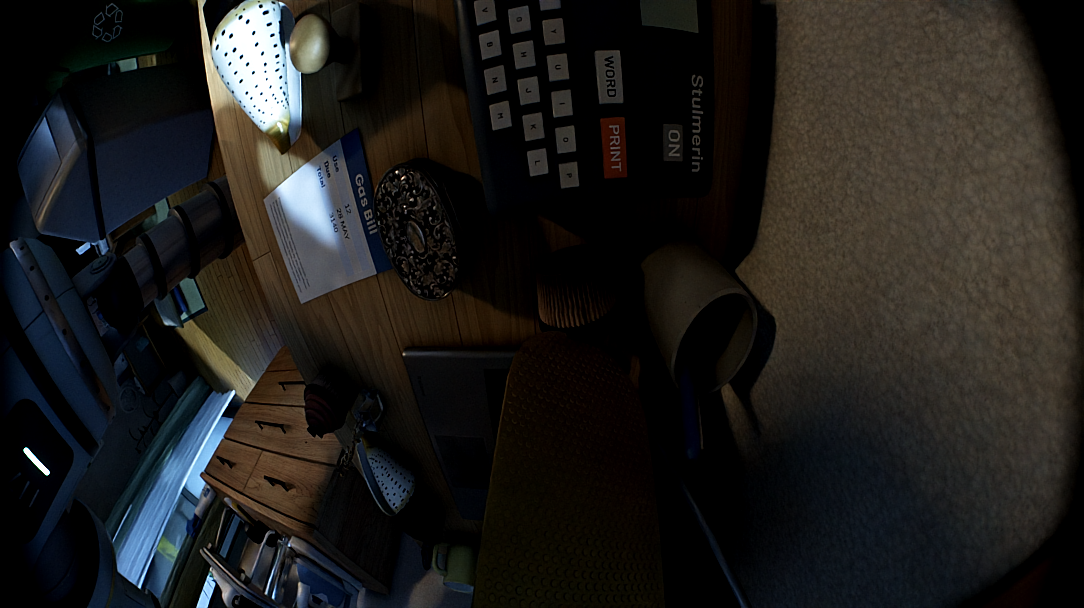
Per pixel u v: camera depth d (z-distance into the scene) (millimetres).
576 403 151
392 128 156
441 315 241
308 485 522
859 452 83
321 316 232
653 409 315
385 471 317
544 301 188
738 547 202
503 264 219
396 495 316
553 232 207
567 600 89
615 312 184
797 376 145
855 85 55
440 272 187
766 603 144
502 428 125
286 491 497
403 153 167
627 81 109
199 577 335
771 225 161
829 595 83
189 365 1123
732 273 226
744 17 107
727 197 187
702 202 192
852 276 90
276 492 487
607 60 102
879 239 66
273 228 174
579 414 147
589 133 124
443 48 132
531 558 96
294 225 178
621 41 98
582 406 151
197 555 363
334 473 565
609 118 118
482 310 240
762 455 183
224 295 869
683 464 347
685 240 178
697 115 114
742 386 218
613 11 90
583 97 114
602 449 139
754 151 163
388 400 295
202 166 471
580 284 170
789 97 109
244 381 1221
